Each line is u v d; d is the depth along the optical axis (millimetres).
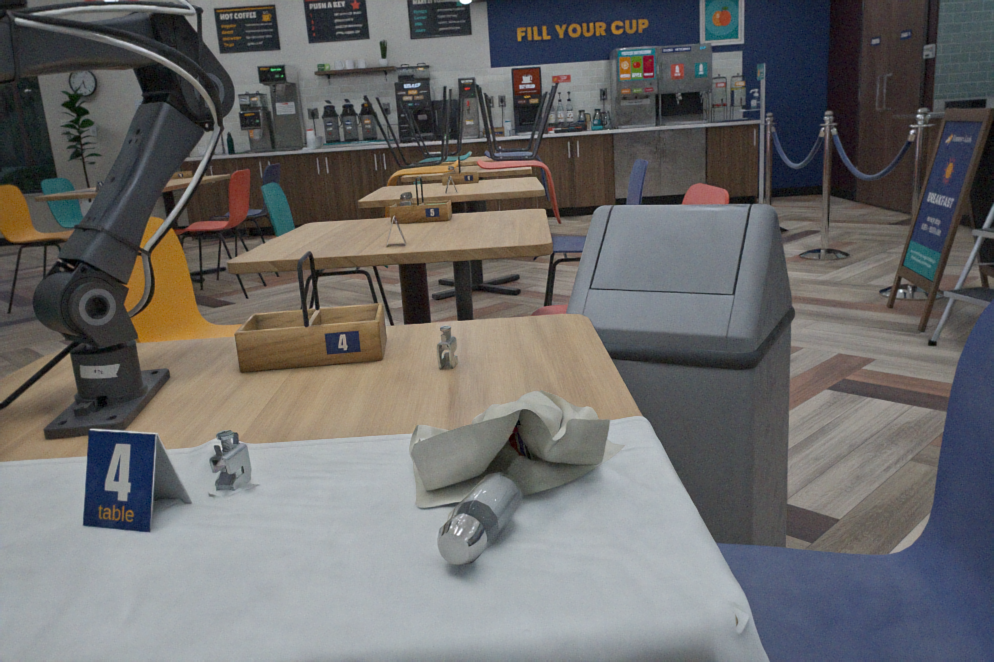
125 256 849
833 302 4252
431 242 1960
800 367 3247
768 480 1532
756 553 1035
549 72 8864
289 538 564
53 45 771
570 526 555
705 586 468
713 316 1376
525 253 1830
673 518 550
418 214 2376
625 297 1465
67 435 791
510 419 572
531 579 494
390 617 463
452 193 3320
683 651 435
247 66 8882
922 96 6834
